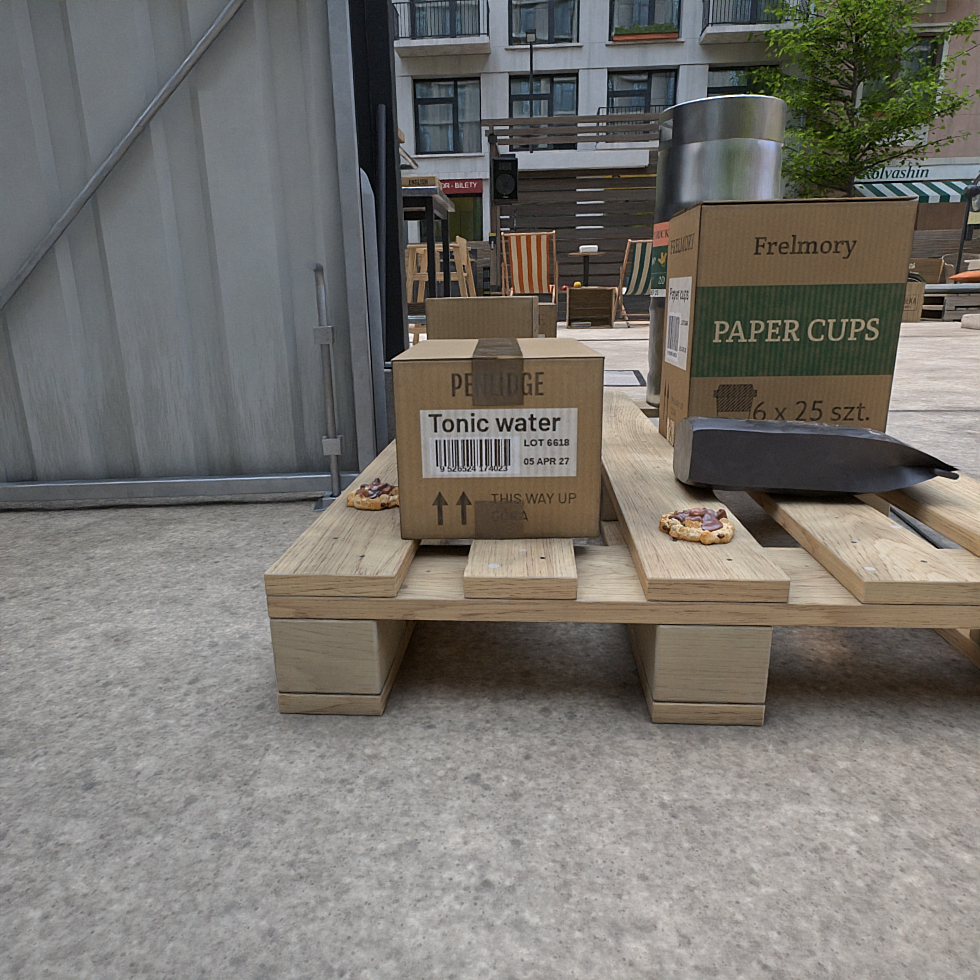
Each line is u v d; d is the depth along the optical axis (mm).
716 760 593
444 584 654
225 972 414
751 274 959
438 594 632
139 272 1247
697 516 701
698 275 962
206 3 1142
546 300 9407
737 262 955
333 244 1256
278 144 1220
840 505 796
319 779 578
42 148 1188
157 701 695
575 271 10458
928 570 610
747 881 471
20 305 1249
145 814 542
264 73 1180
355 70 1823
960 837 506
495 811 539
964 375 3088
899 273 951
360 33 1798
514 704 679
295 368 1323
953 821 521
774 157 1305
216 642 812
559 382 660
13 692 715
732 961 415
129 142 1171
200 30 1151
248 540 1151
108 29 1142
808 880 471
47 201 1207
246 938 436
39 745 629
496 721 652
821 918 443
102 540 1164
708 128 1278
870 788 557
